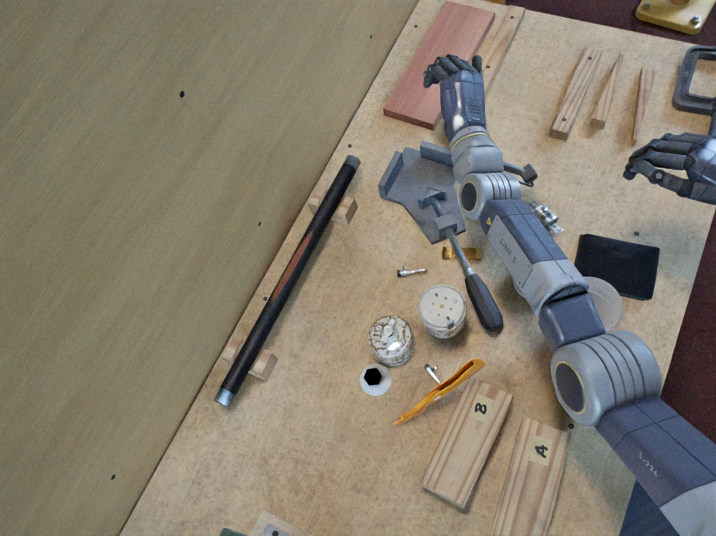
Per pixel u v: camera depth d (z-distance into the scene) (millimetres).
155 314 779
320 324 962
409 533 815
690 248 916
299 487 863
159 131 670
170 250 762
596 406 647
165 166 699
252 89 804
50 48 514
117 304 705
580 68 1060
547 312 723
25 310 586
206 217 809
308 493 858
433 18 1194
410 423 875
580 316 722
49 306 612
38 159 541
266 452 892
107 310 693
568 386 683
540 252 755
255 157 869
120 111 609
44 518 718
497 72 1110
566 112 1026
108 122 599
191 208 772
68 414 693
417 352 917
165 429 900
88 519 800
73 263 621
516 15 1134
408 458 856
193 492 885
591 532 781
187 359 889
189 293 834
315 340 952
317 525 838
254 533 829
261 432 905
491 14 1149
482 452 807
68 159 571
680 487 554
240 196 868
